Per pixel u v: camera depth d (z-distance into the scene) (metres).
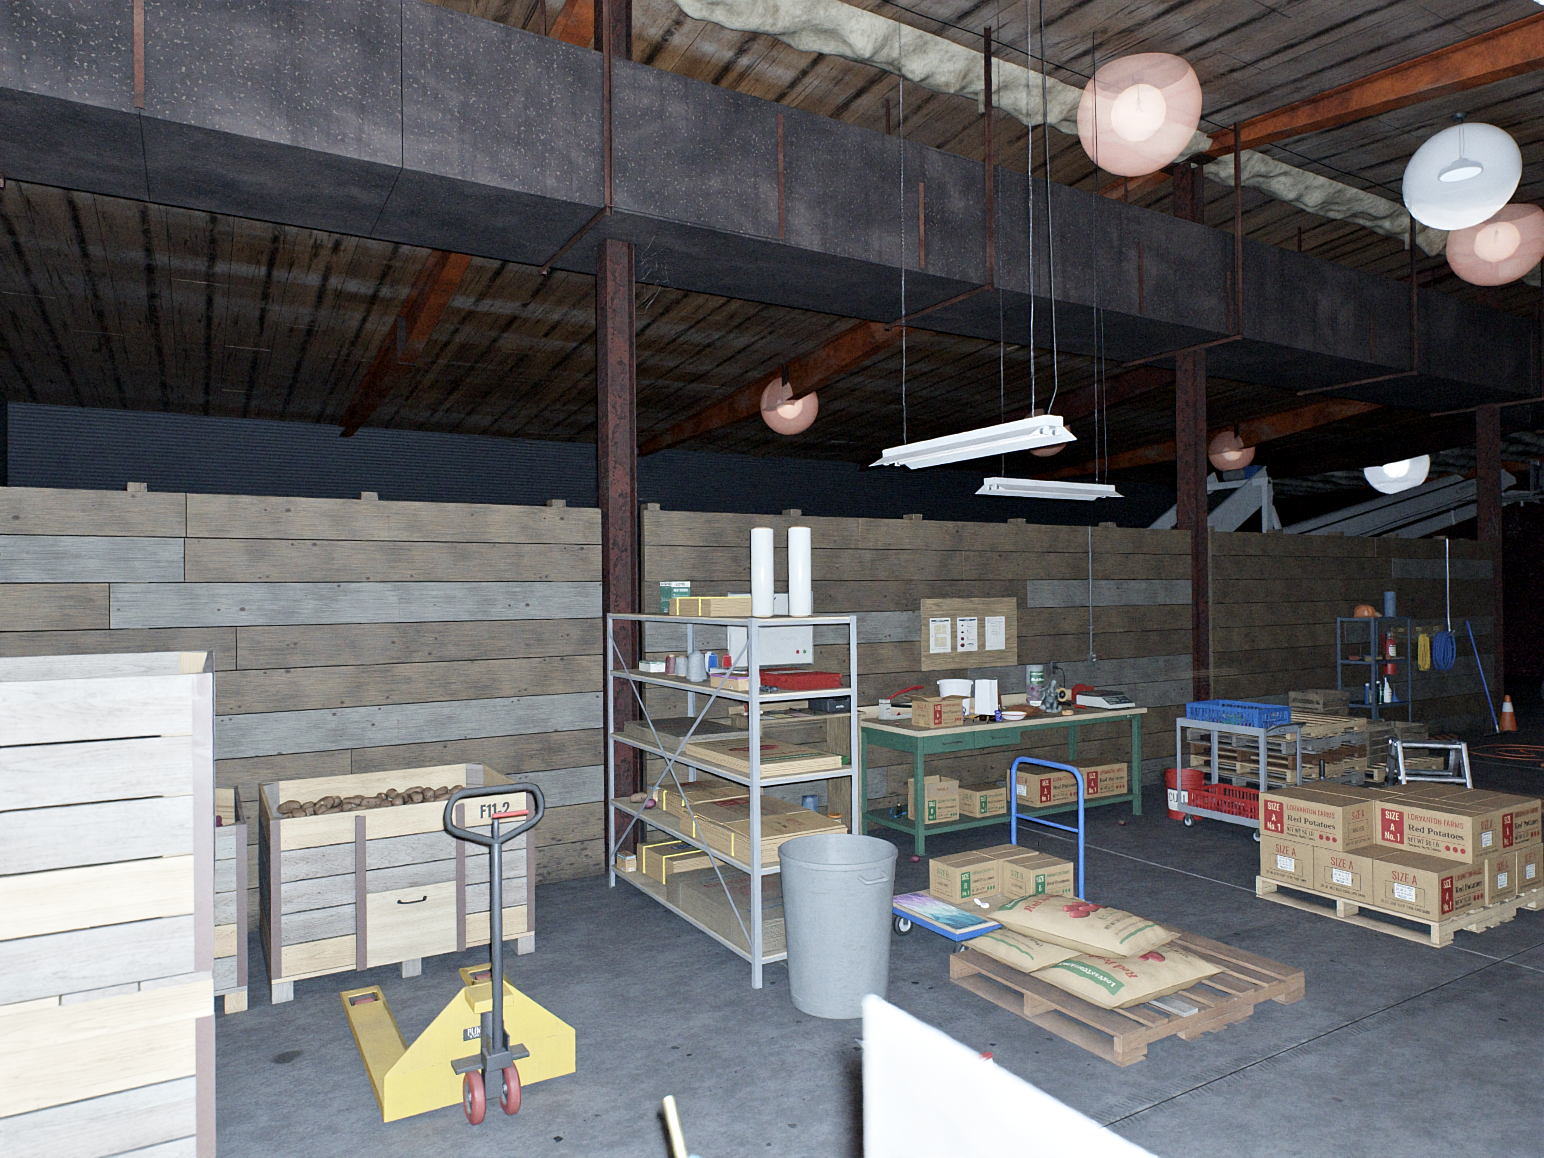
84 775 2.284
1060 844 7.173
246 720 5.456
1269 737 8.820
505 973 4.828
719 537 6.978
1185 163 9.739
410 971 4.799
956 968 4.660
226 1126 3.456
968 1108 0.532
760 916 4.621
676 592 6.226
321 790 5.558
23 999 2.224
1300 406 21.317
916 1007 4.385
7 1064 2.219
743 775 4.742
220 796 5.276
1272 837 5.851
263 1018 4.340
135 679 2.335
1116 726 9.072
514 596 6.227
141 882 2.338
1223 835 7.374
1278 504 32.260
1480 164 8.497
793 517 7.296
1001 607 8.331
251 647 5.469
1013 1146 0.506
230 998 4.397
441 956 5.064
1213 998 4.151
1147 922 4.285
